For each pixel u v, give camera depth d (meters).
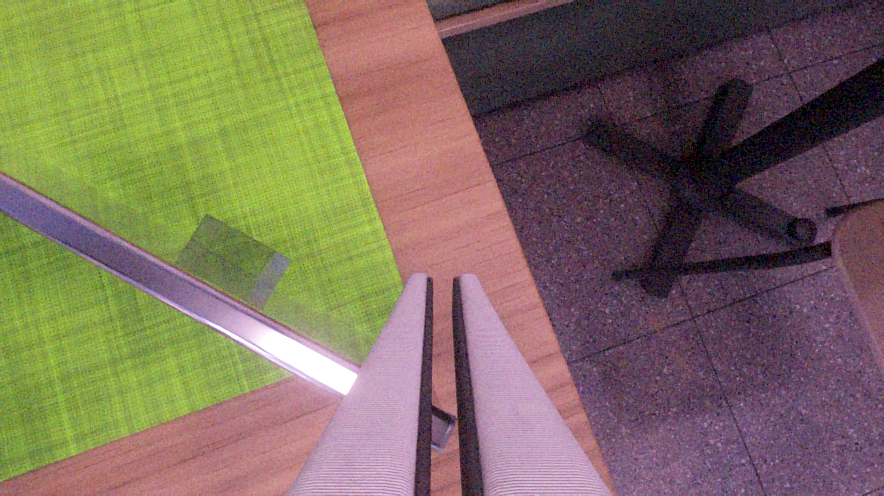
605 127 0.997
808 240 0.978
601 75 0.958
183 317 0.210
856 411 0.958
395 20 0.239
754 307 0.982
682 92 1.051
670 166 0.990
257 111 0.227
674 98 1.048
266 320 0.082
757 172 0.827
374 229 0.220
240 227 0.218
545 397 0.063
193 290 0.082
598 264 0.982
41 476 0.199
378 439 0.055
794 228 0.965
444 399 0.211
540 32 0.720
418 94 0.233
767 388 0.957
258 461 0.204
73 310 0.209
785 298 0.988
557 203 0.998
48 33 0.228
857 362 0.974
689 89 1.053
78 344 0.206
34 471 0.199
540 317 0.219
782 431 0.945
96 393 0.204
